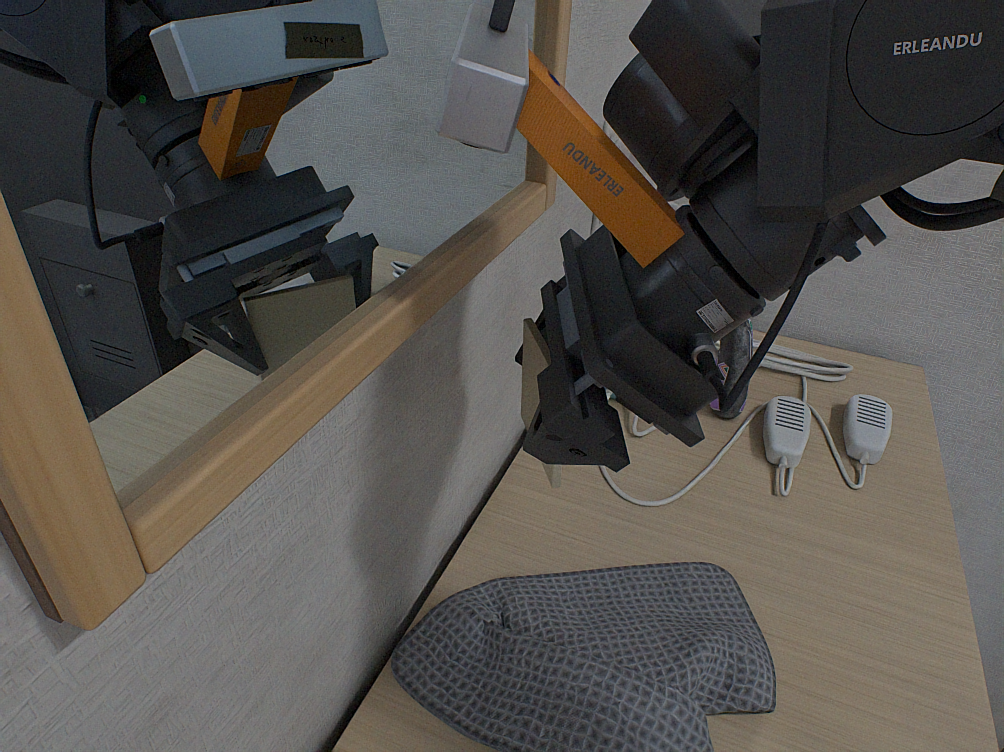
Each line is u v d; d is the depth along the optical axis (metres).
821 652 0.448
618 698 0.379
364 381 0.336
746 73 0.243
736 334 0.625
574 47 0.507
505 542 0.514
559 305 0.314
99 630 0.216
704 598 0.476
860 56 0.202
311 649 0.355
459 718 0.396
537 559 0.502
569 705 0.379
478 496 0.567
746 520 0.545
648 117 0.276
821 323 0.803
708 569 0.498
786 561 0.512
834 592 0.490
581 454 0.296
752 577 0.497
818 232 0.242
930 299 0.744
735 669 0.415
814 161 0.220
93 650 0.215
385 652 0.456
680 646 0.416
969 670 0.442
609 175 0.261
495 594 0.468
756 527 0.540
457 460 0.495
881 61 0.198
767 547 0.523
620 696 0.380
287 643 0.330
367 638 0.421
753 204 0.260
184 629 0.255
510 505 0.547
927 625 0.470
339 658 0.390
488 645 0.433
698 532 0.532
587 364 0.269
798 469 0.601
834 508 0.562
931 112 0.194
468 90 0.211
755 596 0.483
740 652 0.421
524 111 0.245
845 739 0.400
